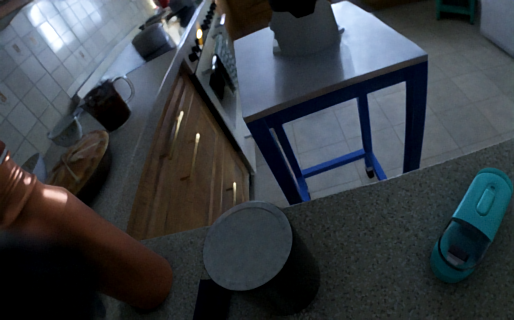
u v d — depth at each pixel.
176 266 0.316
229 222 0.204
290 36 0.544
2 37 0.663
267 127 0.514
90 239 0.208
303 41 0.539
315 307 0.230
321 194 1.376
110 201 0.458
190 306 0.274
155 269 0.281
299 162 1.567
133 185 0.505
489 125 1.195
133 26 1.662
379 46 0.486
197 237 0.333
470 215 0.188
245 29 2.596
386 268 0.227
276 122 0.510
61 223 0.183
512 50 1.330
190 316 0.266
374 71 0.444
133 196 0.496
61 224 0.183
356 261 0.243
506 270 0.172
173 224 0.664
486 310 0.162
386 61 0.447
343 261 0.248
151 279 0.271
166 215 0.651
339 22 0.615
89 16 1.208
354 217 0.273
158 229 0.599
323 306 0.228
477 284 0.179
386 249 0.238
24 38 0.774
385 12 2.425
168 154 0.678
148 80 0.797
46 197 0.182
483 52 1.550
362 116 1.016
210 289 0.258
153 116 0.640
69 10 1.050
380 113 1.568
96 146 0.505
